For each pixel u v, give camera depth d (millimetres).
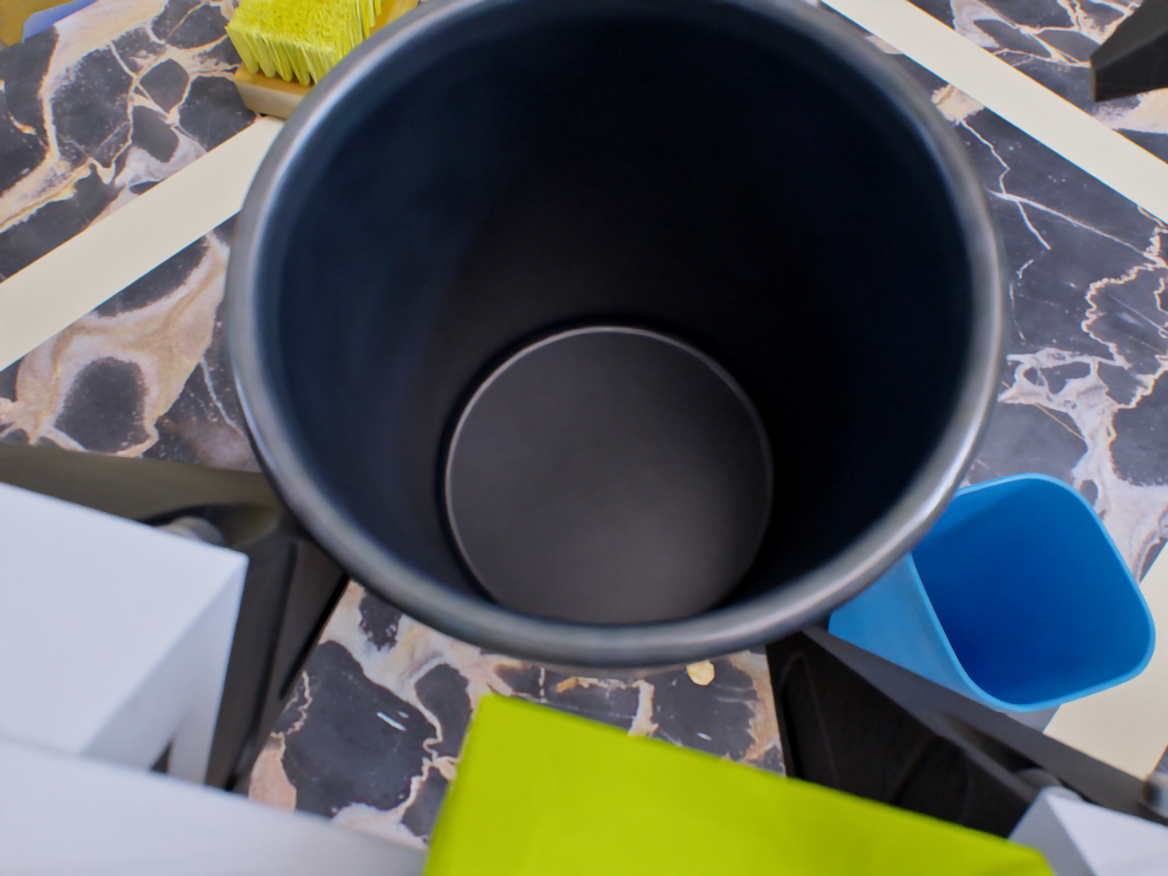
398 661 305
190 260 371
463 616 71
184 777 60
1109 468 361
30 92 404
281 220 86
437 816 285
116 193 383
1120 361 385
